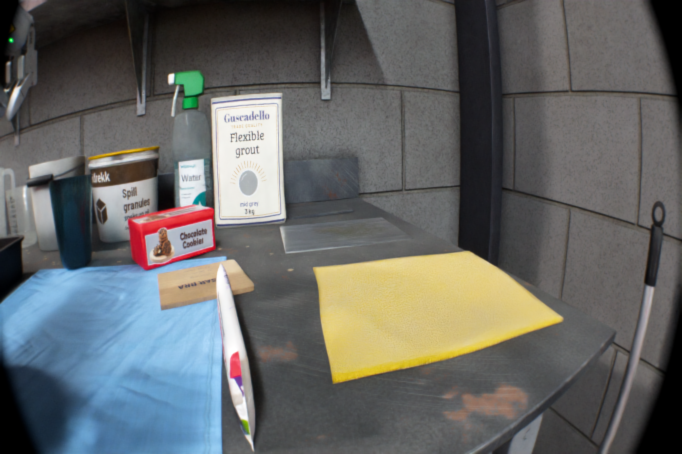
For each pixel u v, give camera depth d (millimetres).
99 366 194
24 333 195
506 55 853
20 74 229
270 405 190
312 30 793
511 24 809
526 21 747
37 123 576
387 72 866
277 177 615
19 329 197
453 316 278
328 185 834
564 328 229
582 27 557
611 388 499
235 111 578
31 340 190
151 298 317
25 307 239
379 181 897
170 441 148
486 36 785
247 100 580
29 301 255
